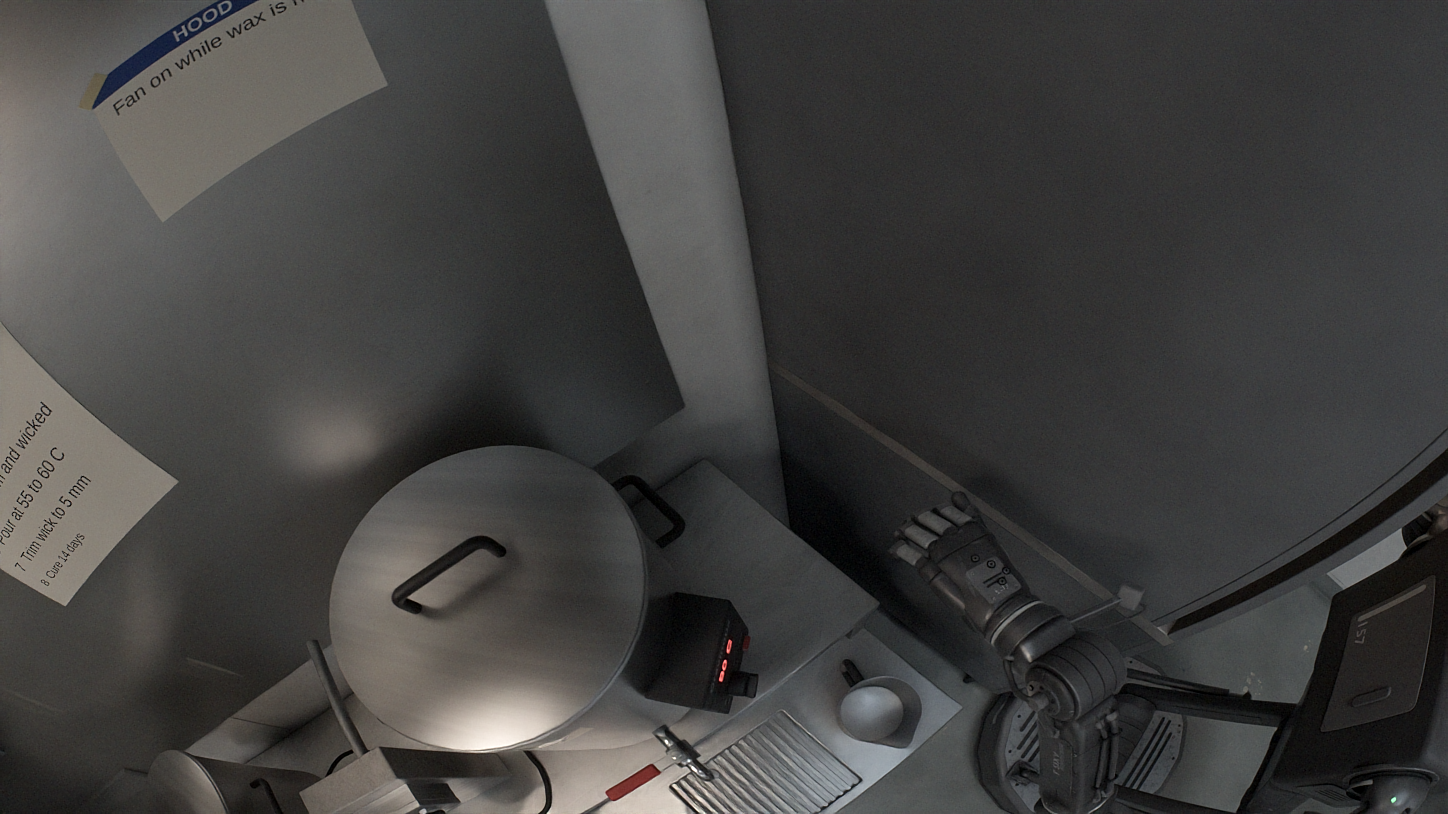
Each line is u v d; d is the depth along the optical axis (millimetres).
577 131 434
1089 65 226
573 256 529
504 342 542
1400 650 199
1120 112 235
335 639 400
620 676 379
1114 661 310
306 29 218
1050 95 263
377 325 431
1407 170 97
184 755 345
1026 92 275
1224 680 1047
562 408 661
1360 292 168
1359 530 233
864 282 562
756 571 806
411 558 443
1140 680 949
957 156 360
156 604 369
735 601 779
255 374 366
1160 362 336
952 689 1244
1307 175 160
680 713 605
